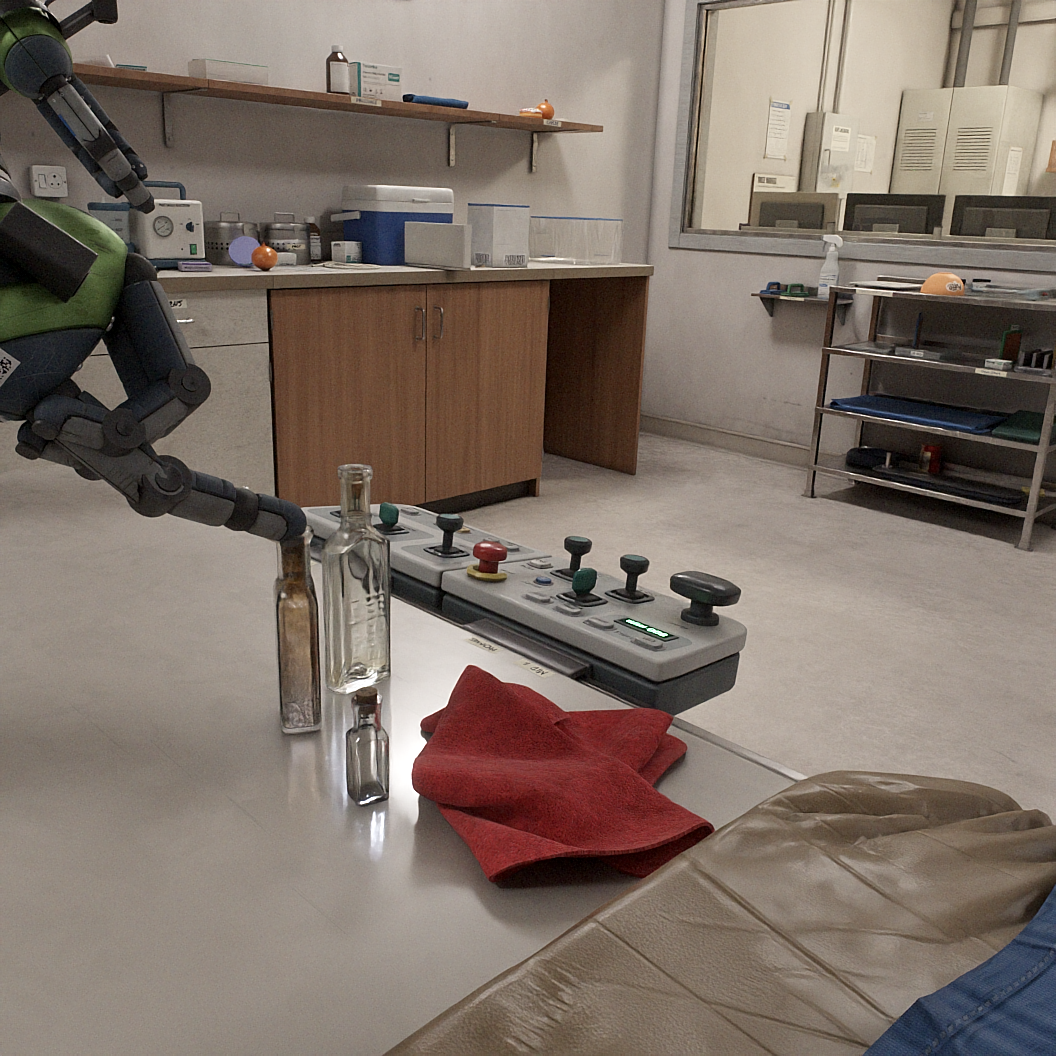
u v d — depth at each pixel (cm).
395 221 356.7
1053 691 255.2
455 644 76.8
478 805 53.3
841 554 353.2
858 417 400.4
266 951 44.9
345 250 352.6
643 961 34.7
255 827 53.7
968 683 257.9
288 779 58.2
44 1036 40.0
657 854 52.2
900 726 234.8
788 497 422.2
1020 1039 30.7
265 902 48.0
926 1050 30.2
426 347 349.4
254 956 44.6
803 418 464.8
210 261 333.1
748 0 446.4
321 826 54.0
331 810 55.4
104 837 52.4
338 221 375.7
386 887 49.4
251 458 311.4
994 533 383.1
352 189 360.6
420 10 383.7
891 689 253.2
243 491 41.8
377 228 355.1
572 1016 32.1
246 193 352.1
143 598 83.5
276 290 303.9
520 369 383.7
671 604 87.3
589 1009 32.2
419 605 89.3
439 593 90.2
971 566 345.6
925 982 33.7
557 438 477.2
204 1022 40.9
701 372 500.1
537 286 379.7
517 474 396.2
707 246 482.7
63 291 36.5
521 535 361.4
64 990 42.3
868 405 415.3
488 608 84.9
